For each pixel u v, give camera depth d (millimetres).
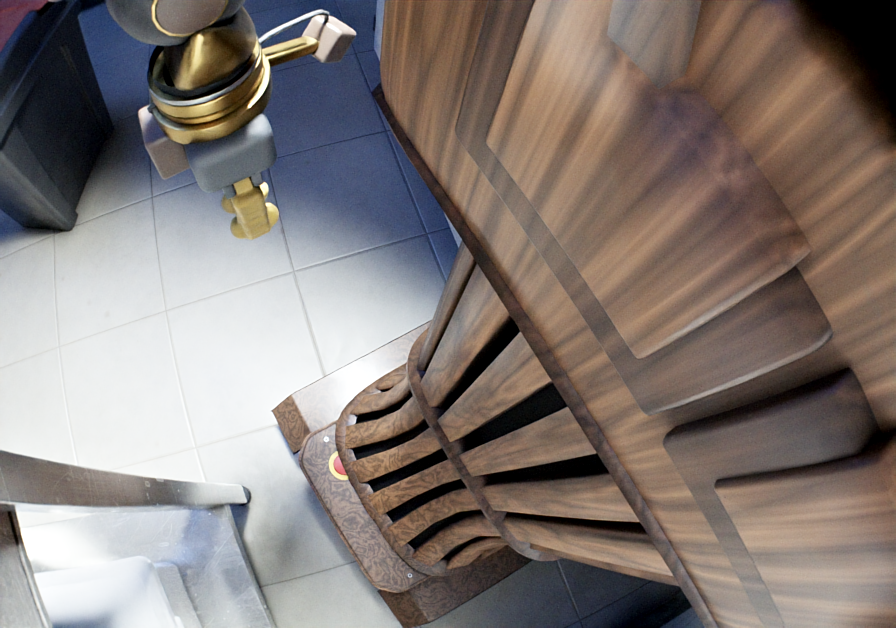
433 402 453
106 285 993
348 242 1120
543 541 359
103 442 872
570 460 294
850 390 64
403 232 1149
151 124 240
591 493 228
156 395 932
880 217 51
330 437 777
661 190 81
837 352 67
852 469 62
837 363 67
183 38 179
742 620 120
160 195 1093
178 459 895
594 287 113
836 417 65
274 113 1221
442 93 148
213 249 1067
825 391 67
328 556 879
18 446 817
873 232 53
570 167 101
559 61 87
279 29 251
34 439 834
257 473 916
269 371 993
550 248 126
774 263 66
